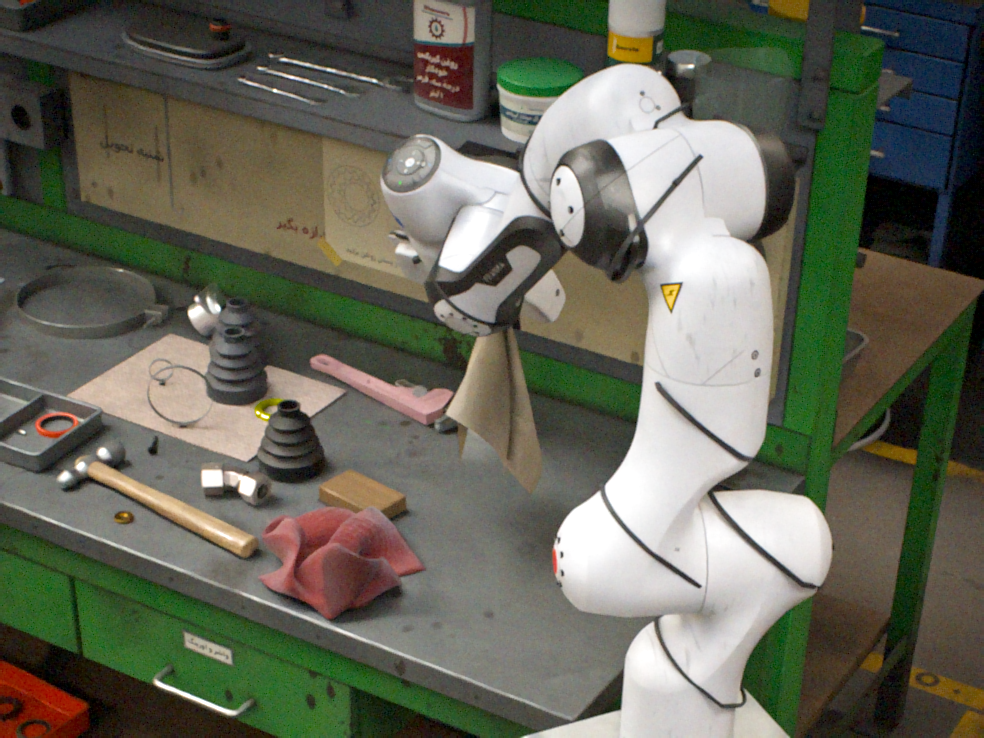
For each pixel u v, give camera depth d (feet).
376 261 9.279
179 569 7.997
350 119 8.085
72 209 10.293
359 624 7.725
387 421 9.009
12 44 8.804
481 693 7.458
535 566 8.092
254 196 9.465
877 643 12.737
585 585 5.858
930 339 9.850
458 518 8.367
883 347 9.762
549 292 7.294
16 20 8.776
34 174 10.306
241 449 8.743
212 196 9.601
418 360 9.491
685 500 5.719
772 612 6.006
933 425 10.801
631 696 6.246
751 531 5.879
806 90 7.834
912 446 14.794
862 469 14.497
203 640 8.216
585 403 9.156
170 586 8.071
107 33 8.829
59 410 8.944
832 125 7.878
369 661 7.686
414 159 6.720
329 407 9.096
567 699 7.382
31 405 8.887
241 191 9.491
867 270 10.472
